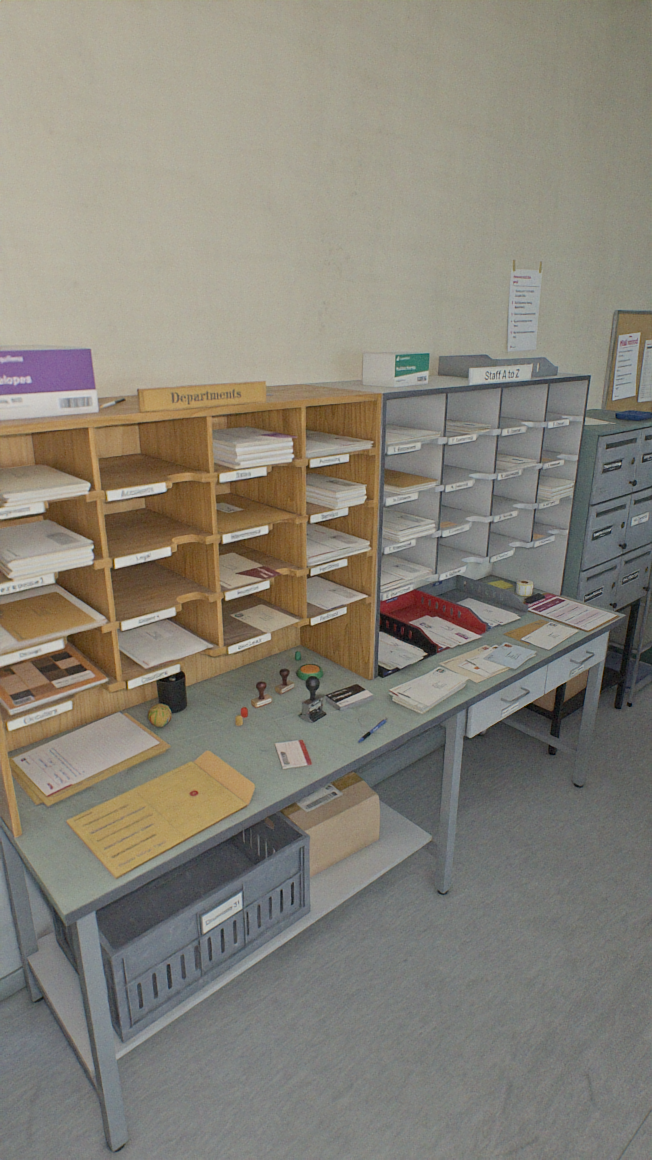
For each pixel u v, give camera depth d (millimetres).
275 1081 1779
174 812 1561
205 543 1616
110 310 1682
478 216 2439
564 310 2933
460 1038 1888
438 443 2069
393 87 2056
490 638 2440
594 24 2576
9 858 1798
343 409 1959
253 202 1856
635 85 2843
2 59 1407
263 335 1987
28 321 1568
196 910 1734
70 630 1451
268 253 1927
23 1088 1759
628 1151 1633
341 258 2096
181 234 1749
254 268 1911
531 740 3234
